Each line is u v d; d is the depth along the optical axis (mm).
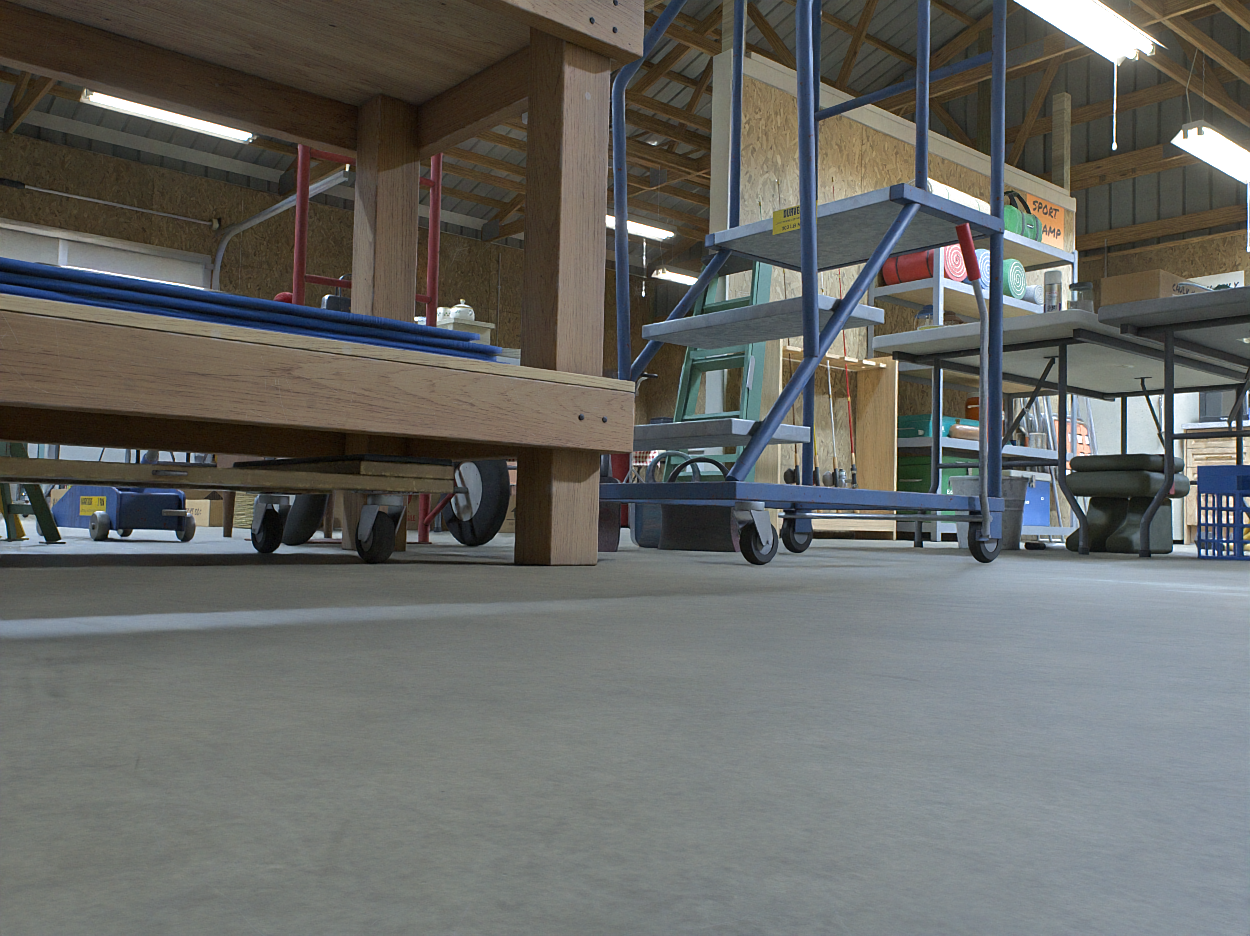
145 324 1122
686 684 438
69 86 9175
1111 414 8420
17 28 1673
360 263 1996
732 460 4857
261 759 288
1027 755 318
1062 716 388
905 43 10699
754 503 1732
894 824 240
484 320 12147
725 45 5502
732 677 462
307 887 190
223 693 390
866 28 8285
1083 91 9663
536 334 1554
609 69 1595
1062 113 7675
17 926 171
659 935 172
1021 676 491
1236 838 238
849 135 6028
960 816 249
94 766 276
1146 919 186
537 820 236
